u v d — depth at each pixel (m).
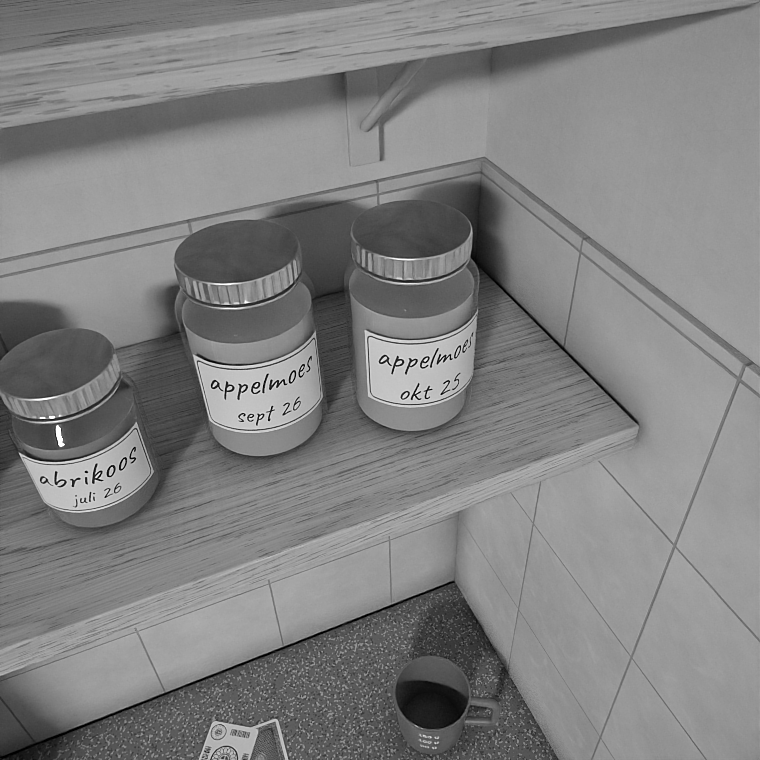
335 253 0.598
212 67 0.245
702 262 0.410
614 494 0.550
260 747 0.830
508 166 0.576
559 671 0.740
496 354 0.549
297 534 0.427
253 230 0.429
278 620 0.884
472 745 0.825
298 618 0.898
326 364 0.546
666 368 0.453
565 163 0.504
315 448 0.479
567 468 0.482
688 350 0.430
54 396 0.367
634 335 0.474
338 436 0.487
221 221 0.541
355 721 0.850
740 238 0.380
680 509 0.479
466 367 0.465
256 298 0.397
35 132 0.463
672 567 0.506
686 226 0.413
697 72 0.376
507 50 0.532
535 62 0.504
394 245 0.411
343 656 0.912
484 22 0.273
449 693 0.855
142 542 0.425
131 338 0.571
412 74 0.432
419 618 0.949
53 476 0.395
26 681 0.769
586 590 0.636
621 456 0.527
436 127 0.572
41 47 0.224
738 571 0.443
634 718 0.618
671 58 0.390
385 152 0.568
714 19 0.357
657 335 0.452
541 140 0.523
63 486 0.400
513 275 0.602
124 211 0.515
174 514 0.441
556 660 0.740
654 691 0.575
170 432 0.495
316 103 0.523
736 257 0.386
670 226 0.425
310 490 0.452
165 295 0.560
